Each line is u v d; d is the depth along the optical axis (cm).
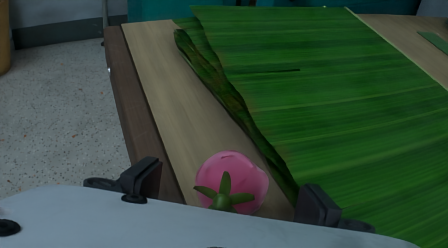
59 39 202.5
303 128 21.1
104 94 168.2
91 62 189.8
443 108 25.3
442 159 20.3
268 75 25.5
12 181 120.4
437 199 17.4
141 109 25.2
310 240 6.4
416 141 21.5
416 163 19.7
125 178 11.3
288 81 25.2
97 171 130.5
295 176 18.0
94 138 144.1
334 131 21.3
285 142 19.8
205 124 24.7
